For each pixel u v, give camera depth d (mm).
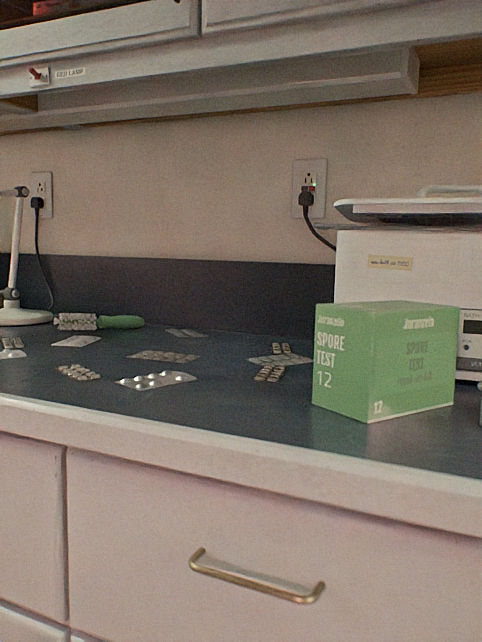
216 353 971
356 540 502
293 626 540
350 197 1095
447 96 1000
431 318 635
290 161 1140
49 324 1269
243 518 551
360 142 1075
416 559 481
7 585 714
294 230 1152
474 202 736
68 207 1402
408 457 503
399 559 487
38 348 978
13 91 1044
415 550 480
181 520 584
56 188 1412
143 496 602
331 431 569
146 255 1317
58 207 1416
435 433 571
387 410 612
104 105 1121
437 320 642
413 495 460
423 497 457
